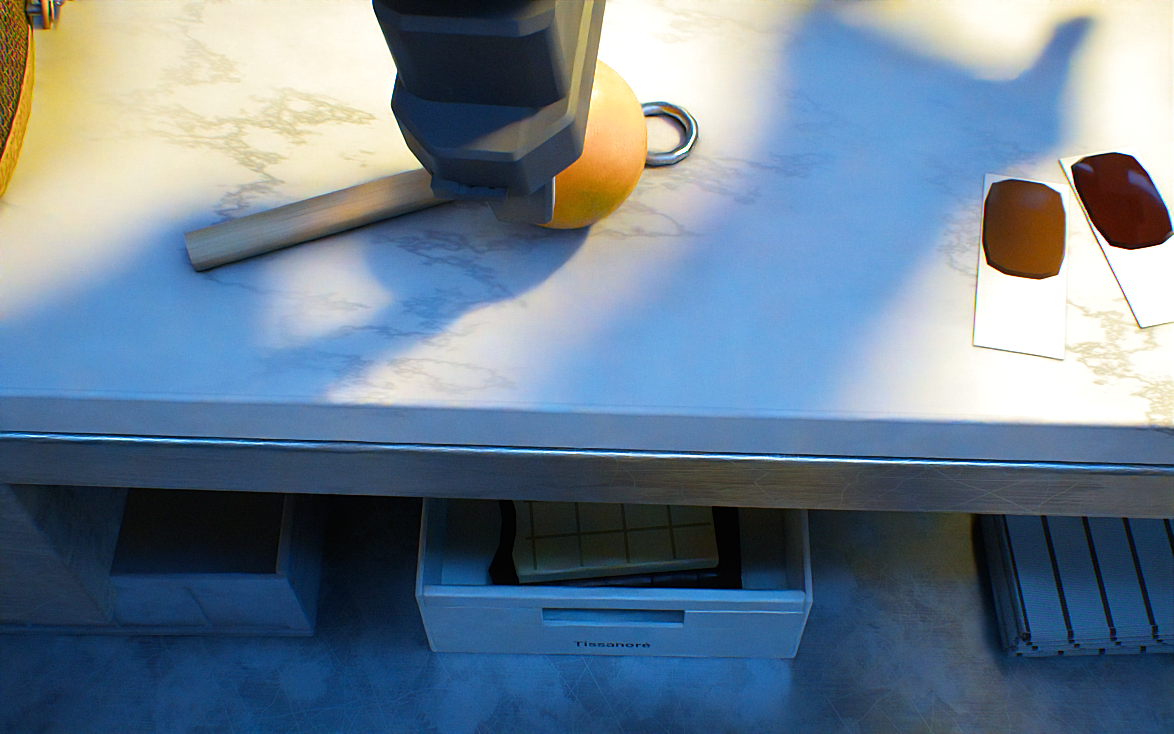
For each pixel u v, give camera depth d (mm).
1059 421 501
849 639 1195
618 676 1183
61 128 579
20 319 530
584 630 1146
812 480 538
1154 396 503
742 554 1231
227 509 1263
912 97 577
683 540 1192
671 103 572
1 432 540
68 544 649
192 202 557
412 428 522
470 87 410
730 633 1143
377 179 561
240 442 537
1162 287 526
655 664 1188
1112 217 541
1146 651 1176
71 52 600
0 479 568
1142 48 589
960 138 566
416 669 1190
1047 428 502
